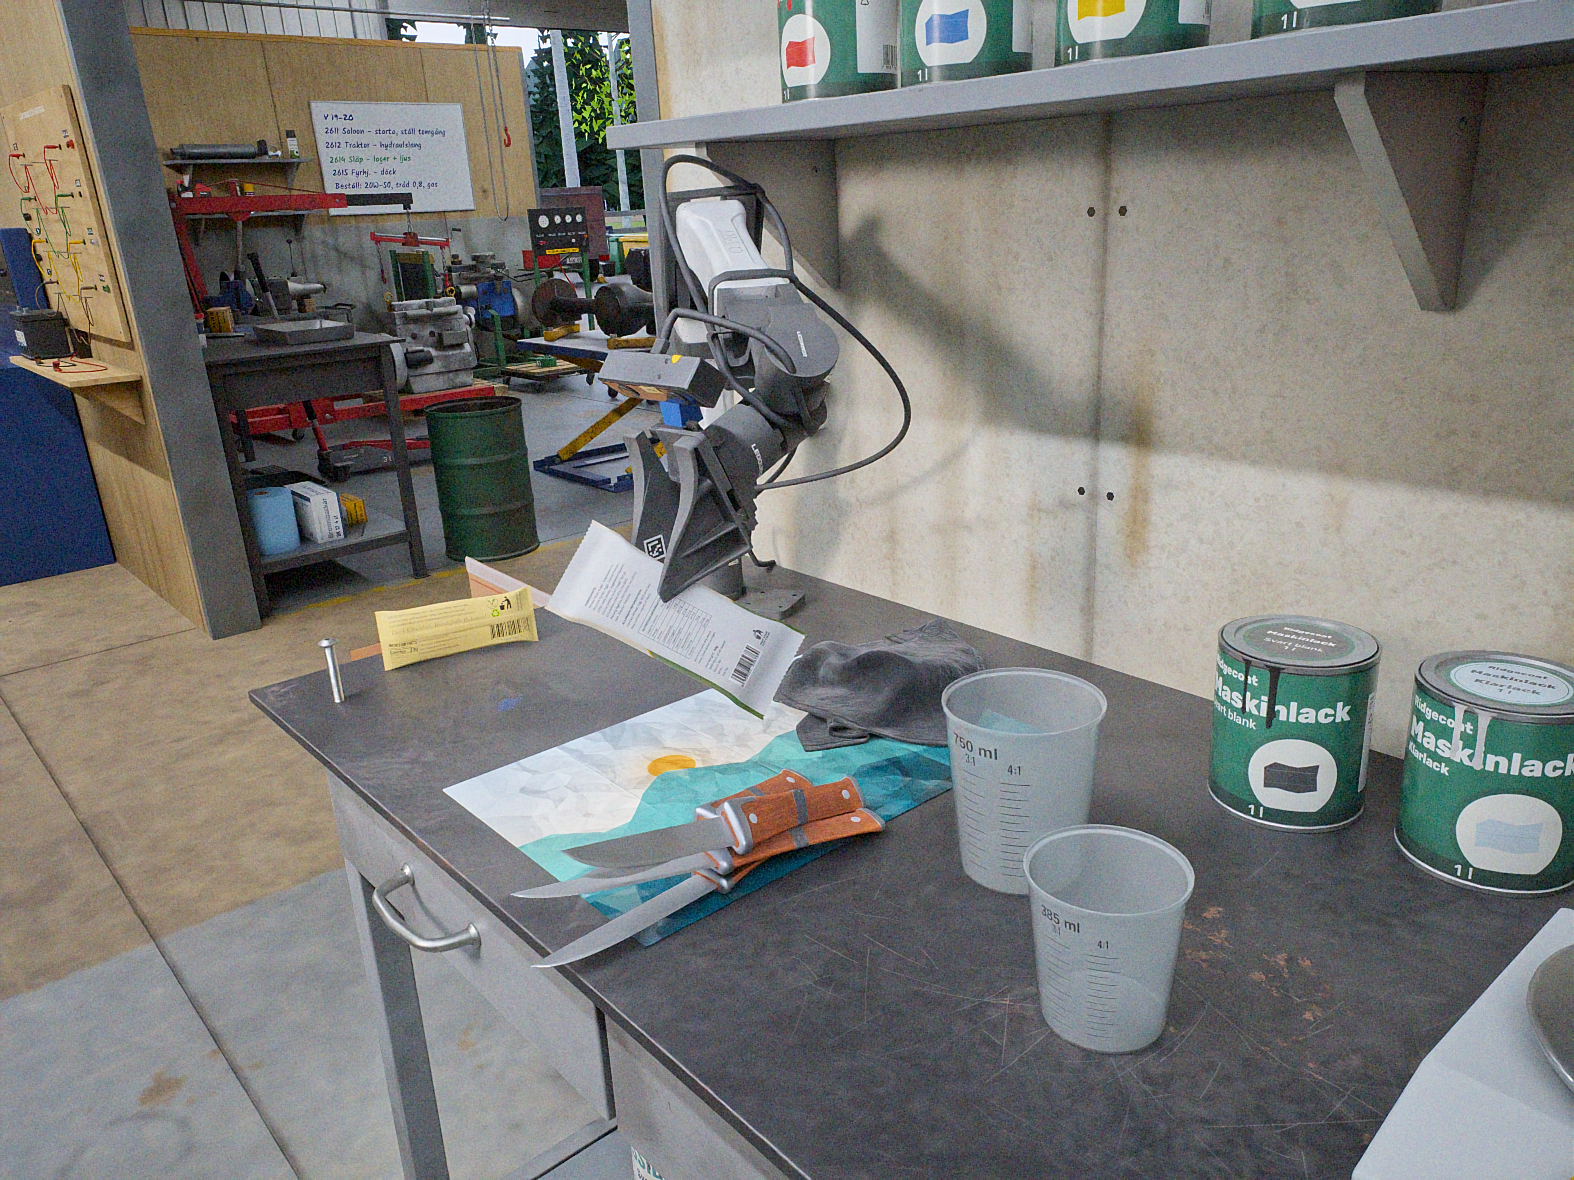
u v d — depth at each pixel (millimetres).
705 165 1058
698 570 896
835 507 1385
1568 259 774
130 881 2563
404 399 7620
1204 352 981
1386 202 754
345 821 1170
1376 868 797
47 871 2622
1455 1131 531
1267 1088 614
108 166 3502
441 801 948
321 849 2645
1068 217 1047
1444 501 868
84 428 4731
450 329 8065
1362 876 789
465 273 9414
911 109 896
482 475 4578
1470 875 768
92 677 3712
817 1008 688
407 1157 1366
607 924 758
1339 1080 618
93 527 4843
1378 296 867
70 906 2484
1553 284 784
